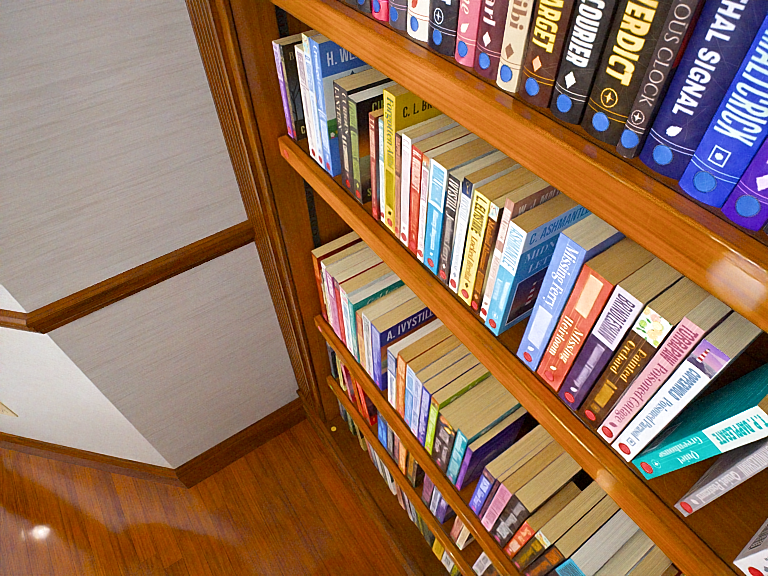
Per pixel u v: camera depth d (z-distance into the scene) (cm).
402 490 138.3
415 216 59.3
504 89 37.5
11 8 64.4
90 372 113.8
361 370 111.8
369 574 153.1
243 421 167.2
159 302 112.9
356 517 164.7
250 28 68.9
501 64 36.7
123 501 167.8
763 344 51.7
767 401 31.5
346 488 171.2
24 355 111.3
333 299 106.8
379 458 143.3
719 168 26.6
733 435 33.9
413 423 98.5
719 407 38.5
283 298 121.1
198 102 88.7
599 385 44.2
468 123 39.8
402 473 125.8
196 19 76.5
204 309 122.9
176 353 126.9
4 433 168.5
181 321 120.8
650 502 42.9
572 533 69.0
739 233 26.6
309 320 122.7
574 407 48.7
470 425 79.0
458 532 108.2
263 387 161.1
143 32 76.1
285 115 80.6
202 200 102.5
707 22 24.2
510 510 75.5
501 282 49.8
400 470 126.3
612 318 38.8
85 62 74.0
